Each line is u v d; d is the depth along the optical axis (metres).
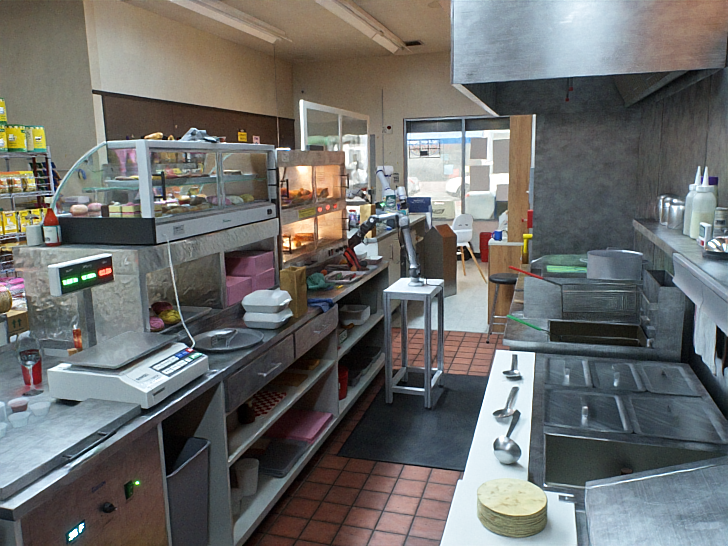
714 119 2.293
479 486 1.448
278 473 3.021
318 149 4.674
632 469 1.757
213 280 3.027
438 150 10.164
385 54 10.008
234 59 8.737
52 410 2.002
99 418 1.847
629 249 4.298
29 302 2.589
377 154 10.505
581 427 1.843
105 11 6.185
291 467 3.127
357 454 3.500
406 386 4.532
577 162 4.298
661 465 1.731
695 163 2.565
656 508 1.207
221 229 3.034
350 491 3.127
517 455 1.612
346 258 4.451
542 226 4.447
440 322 4.405
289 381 3.282
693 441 1.746
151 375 2.058
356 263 4.437
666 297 2.417
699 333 2.148
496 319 5.882
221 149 2.977
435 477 3.244
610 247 4.333
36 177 4.685
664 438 1.768
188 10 6.859
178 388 2.125
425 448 3.553
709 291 1.182
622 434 1.800
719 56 2.173
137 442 1.872
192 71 7.721
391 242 6.298
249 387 2.538
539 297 2.961
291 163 3.774
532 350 2.615
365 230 4.217
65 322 2.551
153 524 1.963
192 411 2.410
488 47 2.399
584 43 2.295
